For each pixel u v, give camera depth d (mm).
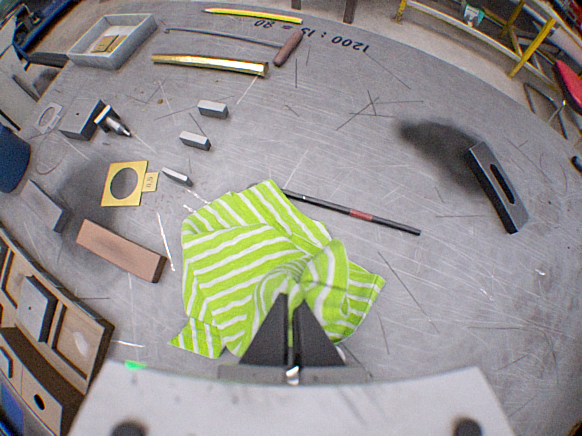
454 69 274
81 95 272
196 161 237
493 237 212
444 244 212
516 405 161
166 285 205
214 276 188
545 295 192
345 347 191
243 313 176
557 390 155
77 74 287
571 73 885
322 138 241
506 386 169
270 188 213
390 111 251
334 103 253
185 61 264
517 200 205
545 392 158
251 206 211
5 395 153
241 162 235
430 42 1443
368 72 267
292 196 220
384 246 213
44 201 215
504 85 1357
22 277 196
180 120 251
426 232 215
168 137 245
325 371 65
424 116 250
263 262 185
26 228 220
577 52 765
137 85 269
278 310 93
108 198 227
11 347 138
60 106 268
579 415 116
